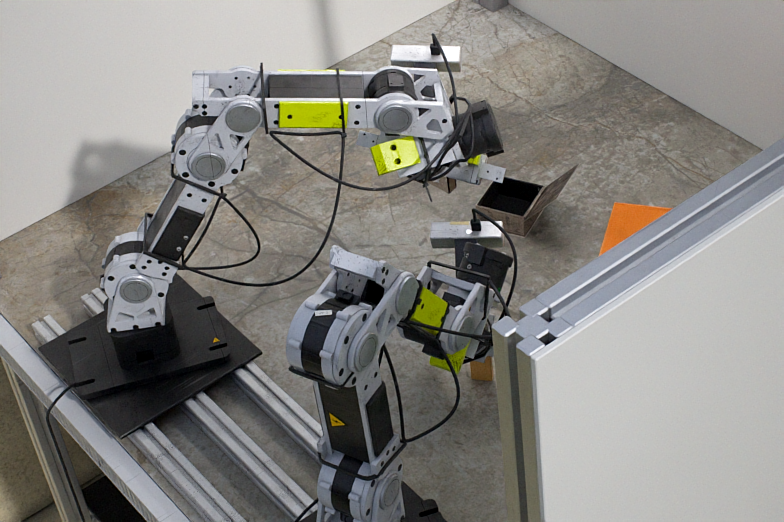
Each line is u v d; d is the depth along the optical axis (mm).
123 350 2151
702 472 1278
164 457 2073
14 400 2950
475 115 1988
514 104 2611
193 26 2516
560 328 1069
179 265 2062
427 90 2055
